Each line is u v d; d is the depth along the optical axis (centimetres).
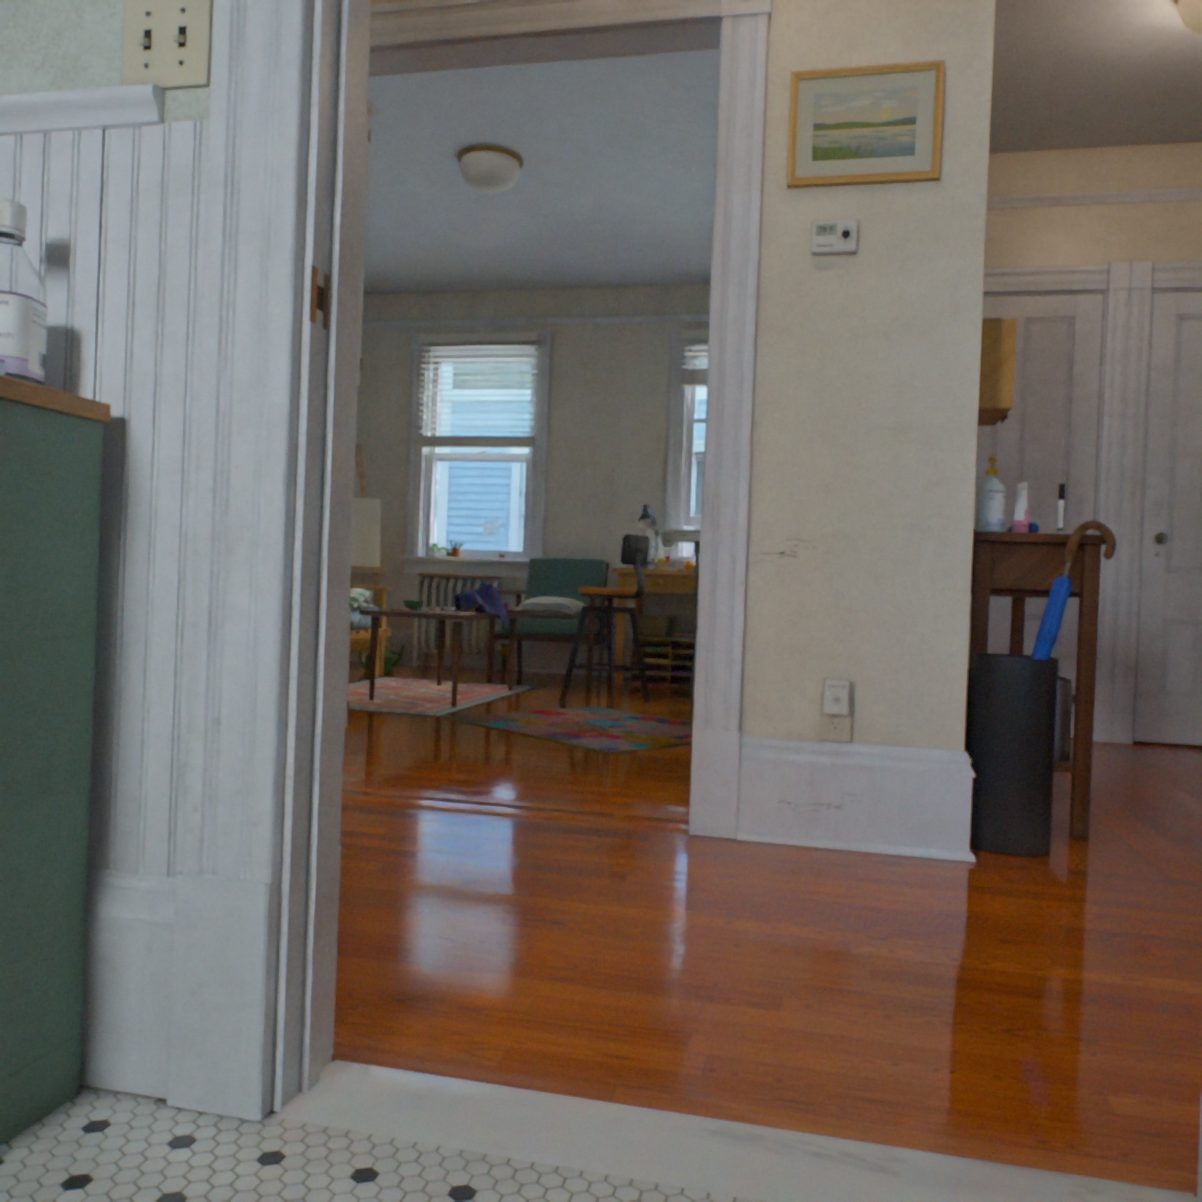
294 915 115.7
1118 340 456.2
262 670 112.6
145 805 117.9
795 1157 108.5
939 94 239.6
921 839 240.5
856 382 245.9
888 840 242.2
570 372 706.2
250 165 113.4
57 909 112.2
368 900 191.1
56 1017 112.7
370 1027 137.0
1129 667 454.6
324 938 120.6
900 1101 122.5
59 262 120.5
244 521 113.5
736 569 250.1
